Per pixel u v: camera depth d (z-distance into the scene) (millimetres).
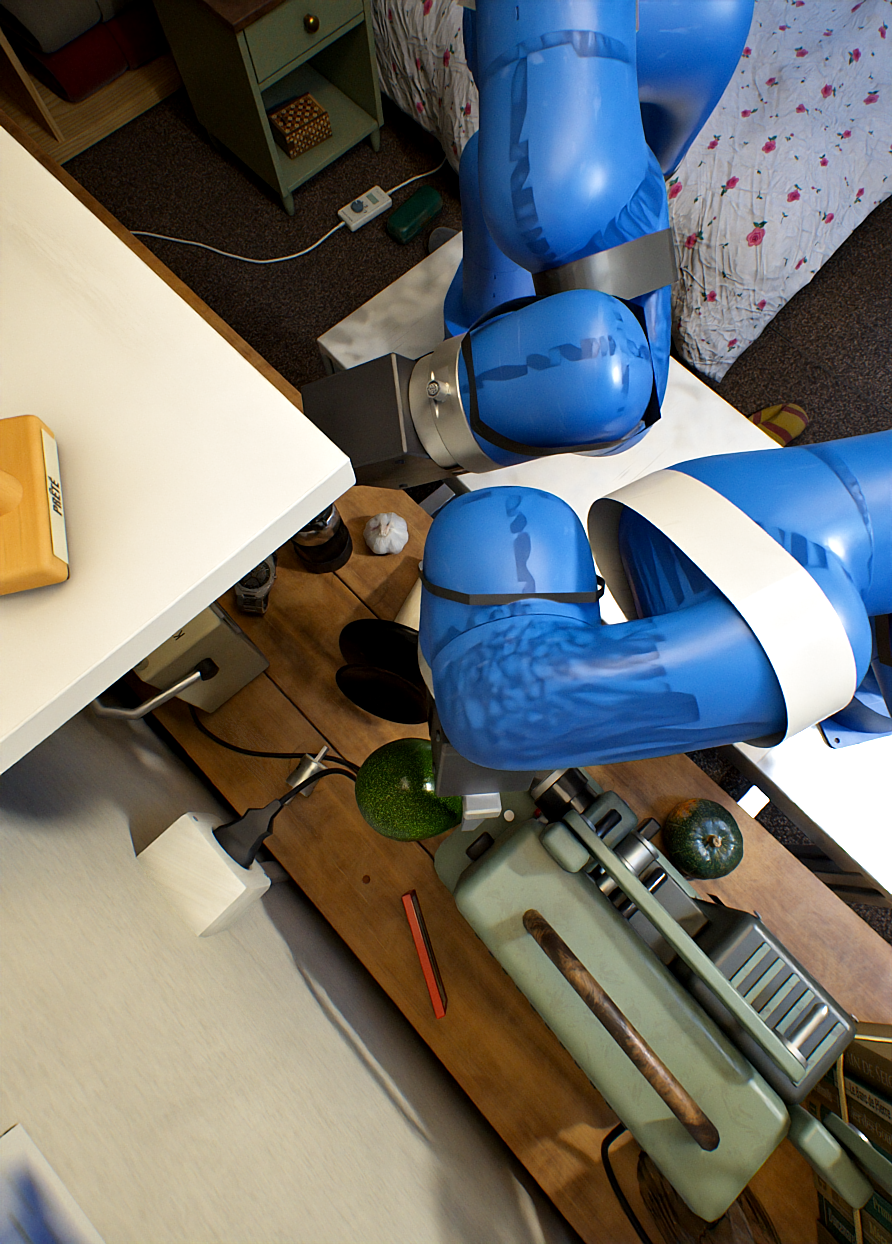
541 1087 680
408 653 697
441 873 697
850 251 1881
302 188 1957
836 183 1446
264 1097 397
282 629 819
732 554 278
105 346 285
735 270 1456
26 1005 297
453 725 285
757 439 855
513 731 273
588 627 279
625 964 498
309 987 584
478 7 375
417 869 738
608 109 351
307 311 1834
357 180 1966
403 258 1886
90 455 270
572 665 266
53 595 252
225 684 748
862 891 753
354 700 747
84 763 554
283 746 777
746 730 284
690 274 1519
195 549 258
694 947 474
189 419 275
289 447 271
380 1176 443
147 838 539
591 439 378
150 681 629
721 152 1452
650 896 485
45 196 308
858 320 1815
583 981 448
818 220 1442
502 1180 635
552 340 355
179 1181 294
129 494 265
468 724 279
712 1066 480
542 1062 686
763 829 750
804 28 1562
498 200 364
